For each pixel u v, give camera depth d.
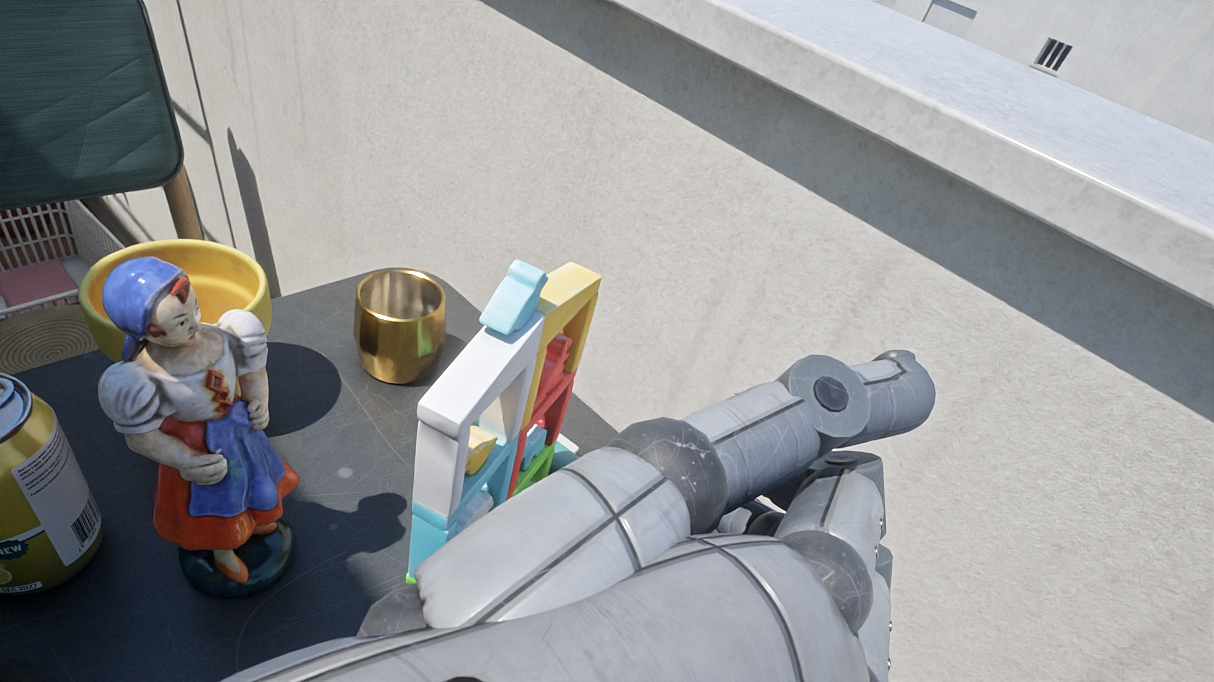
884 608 0.131
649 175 0.463
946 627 0.435
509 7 0.494
